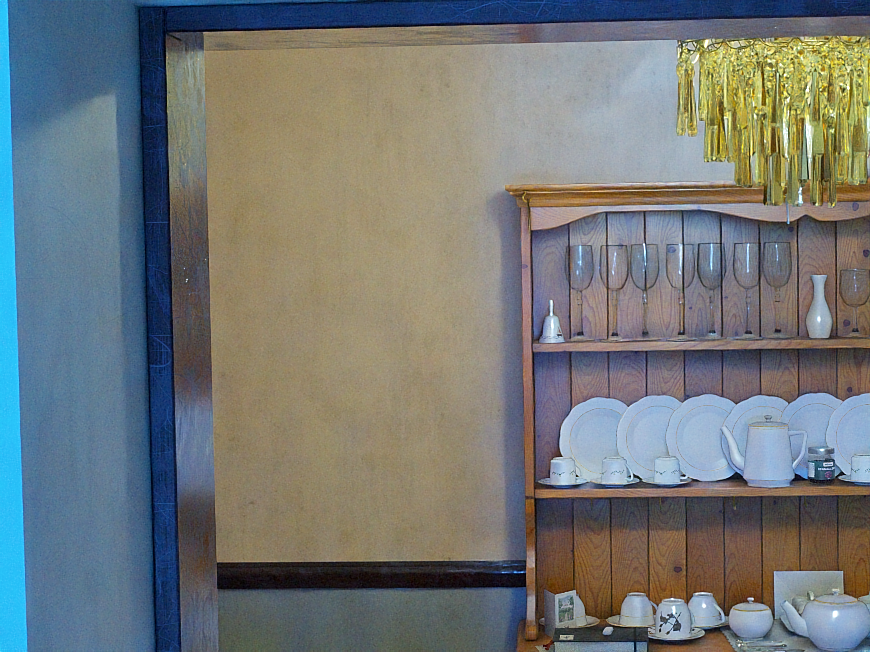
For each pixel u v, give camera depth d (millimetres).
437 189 4660
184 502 864
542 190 4410
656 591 4647
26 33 660
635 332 4614
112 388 780
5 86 639
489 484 4693
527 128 4638
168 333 843
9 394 645
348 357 4697
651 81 4613
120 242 798
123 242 804
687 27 855
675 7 821
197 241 905
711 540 4631
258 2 833
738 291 4593
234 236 4698
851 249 4571
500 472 4689
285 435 4718
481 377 4679
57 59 701
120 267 797
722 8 820
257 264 4698
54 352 691
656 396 4602
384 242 4675
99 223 762
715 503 4626
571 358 4628
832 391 4593
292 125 4673
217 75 4678
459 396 4685
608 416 4623
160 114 838
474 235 4661
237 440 4726
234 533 4740
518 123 4639
